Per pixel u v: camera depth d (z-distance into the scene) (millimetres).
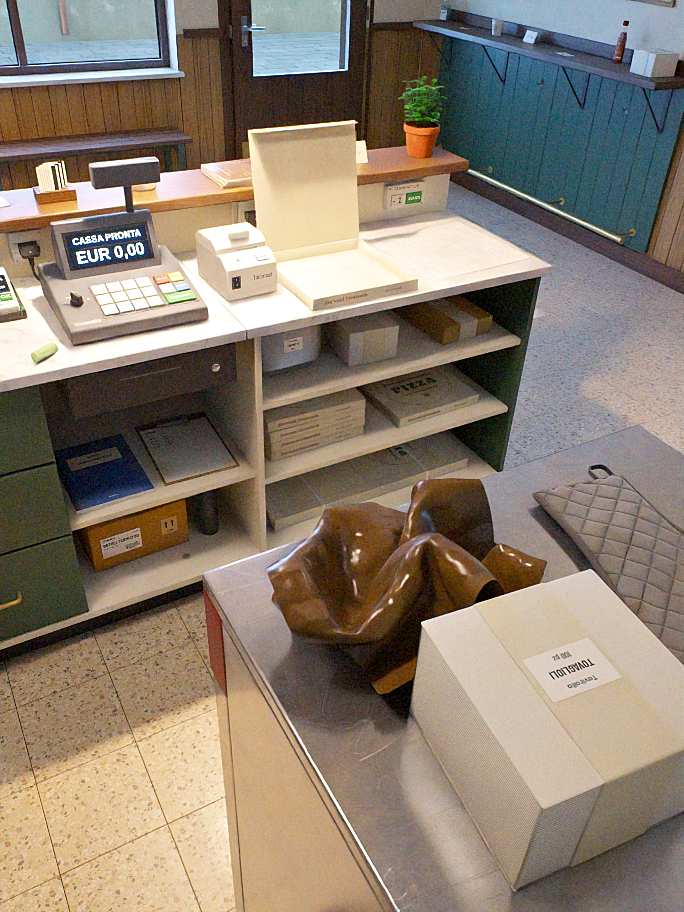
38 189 2057
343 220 2326
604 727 529
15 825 1837
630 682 561
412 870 556
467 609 613
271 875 879
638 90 4376
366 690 679
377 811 591
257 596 764
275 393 2190
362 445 2453
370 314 2370
